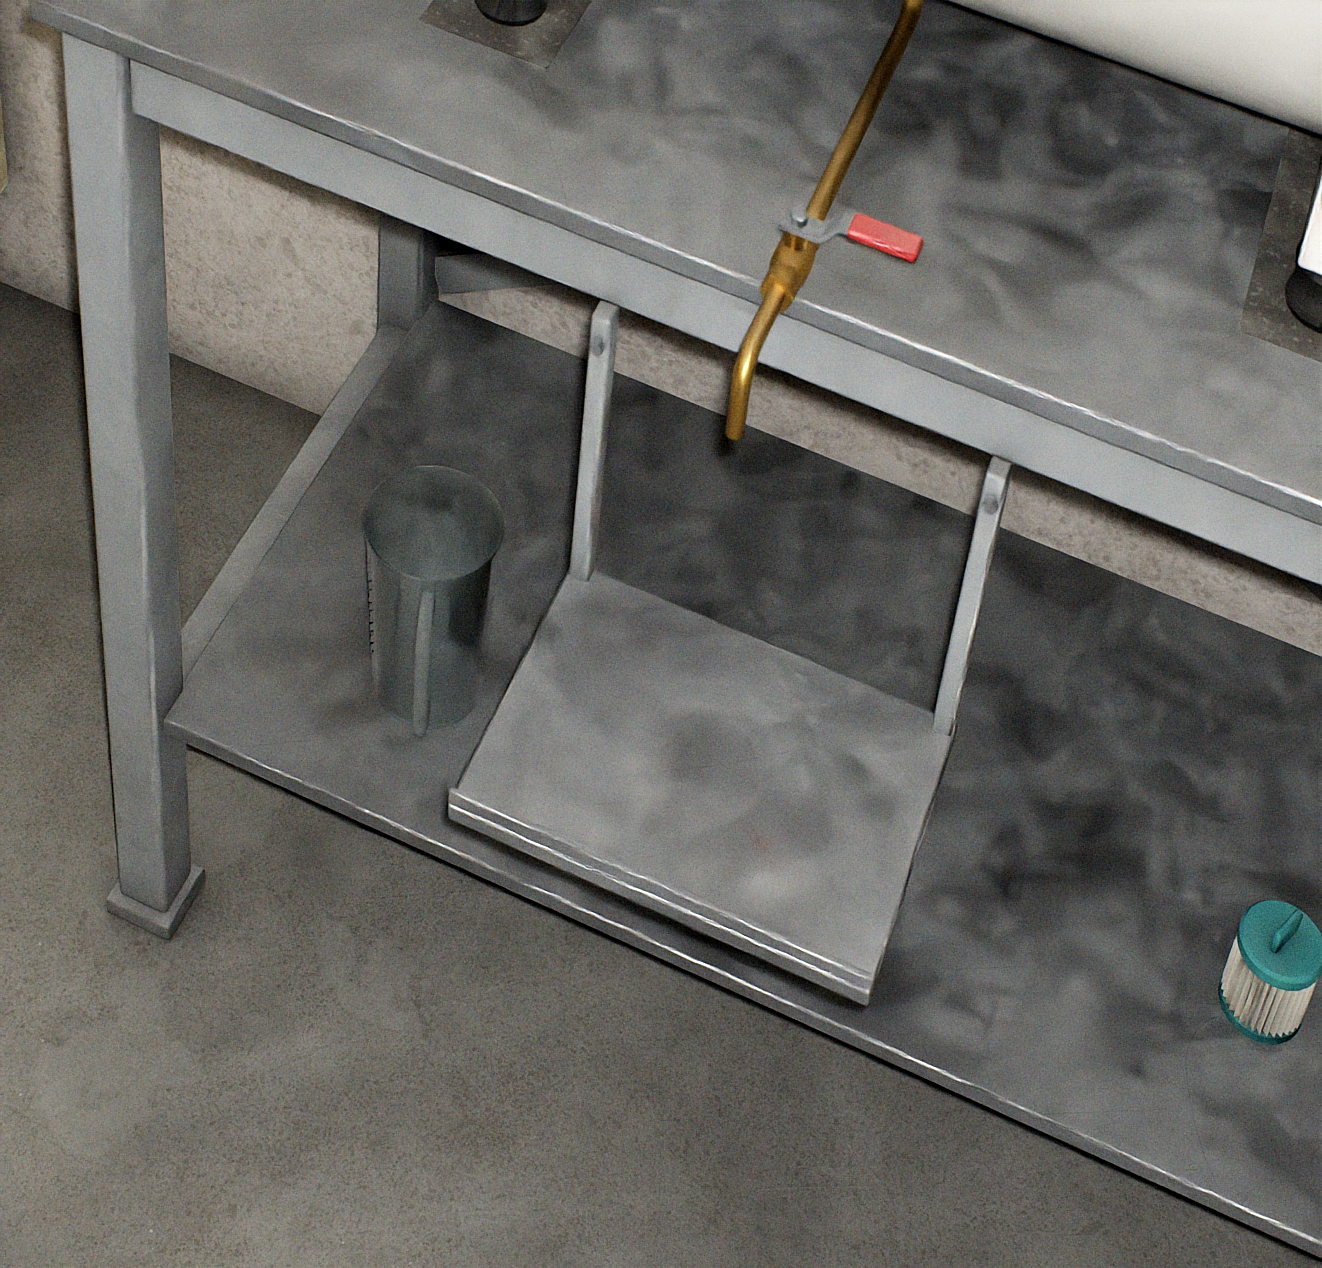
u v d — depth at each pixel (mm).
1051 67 1329
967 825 1584
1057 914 1544
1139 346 1175
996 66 1323
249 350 2021
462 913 1707
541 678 1266
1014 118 1292
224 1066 1599
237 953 1660
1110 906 1554
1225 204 1264
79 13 1246
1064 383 1149
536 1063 1632
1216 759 1652
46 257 2054
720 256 1180
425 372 1813
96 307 1361
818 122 1266
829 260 1189
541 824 1201
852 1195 1595
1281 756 1662
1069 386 1148
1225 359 1177
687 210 1201
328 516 1698
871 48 1319
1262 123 1319
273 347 2009
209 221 1960
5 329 2052
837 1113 1636
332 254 1928
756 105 1269
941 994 1490
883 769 1254
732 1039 1665
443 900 1712
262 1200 1537
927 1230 1584
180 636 1547
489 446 1768
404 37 1269
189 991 1634
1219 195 1268
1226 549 1751
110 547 1469
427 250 1823
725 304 1200
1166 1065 1476
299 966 1659
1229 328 1194
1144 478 1160
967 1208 1599
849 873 1205
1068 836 1589
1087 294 1197
